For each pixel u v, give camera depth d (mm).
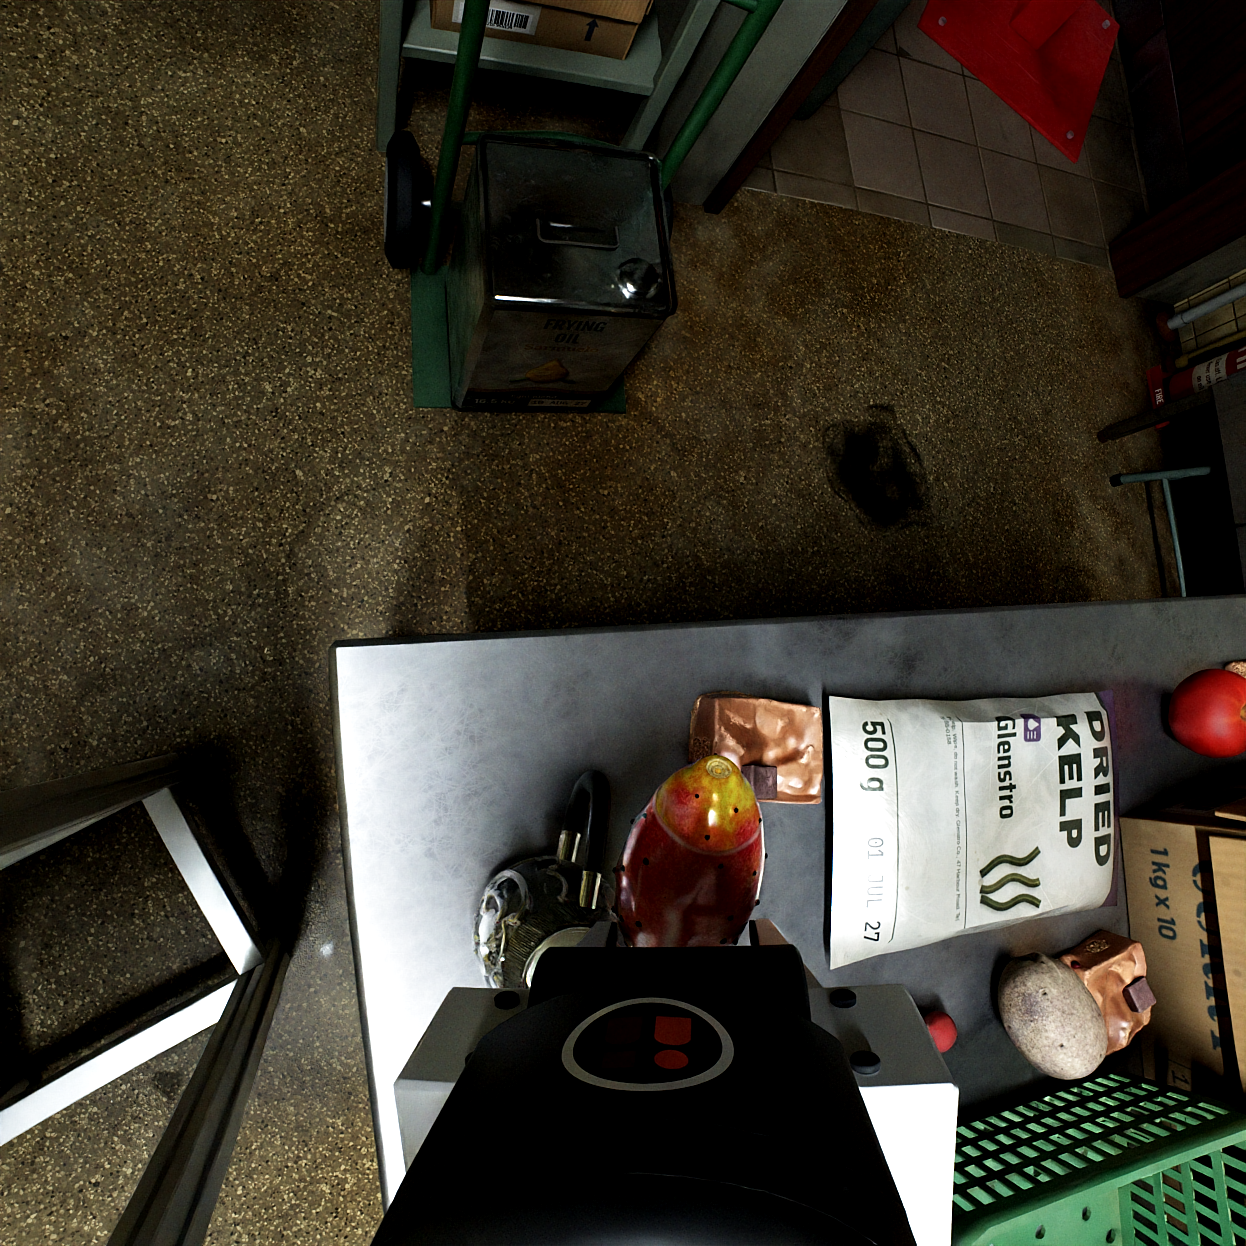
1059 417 1603
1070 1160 453
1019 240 1629
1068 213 1702
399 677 355
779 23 936
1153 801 511
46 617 956
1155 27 1763
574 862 349
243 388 1069
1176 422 1722
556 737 376
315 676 1067
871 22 1199
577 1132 77
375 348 1137
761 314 1367
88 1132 908
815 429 1378
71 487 981
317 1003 1020
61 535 971
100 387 1003
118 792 696
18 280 979
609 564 1225
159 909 967
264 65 1118
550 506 1203
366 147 1161
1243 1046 415
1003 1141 437
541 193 869
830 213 1450
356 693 348
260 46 1119
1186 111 1709
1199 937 444
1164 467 1716
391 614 1110
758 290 1371
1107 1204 460
